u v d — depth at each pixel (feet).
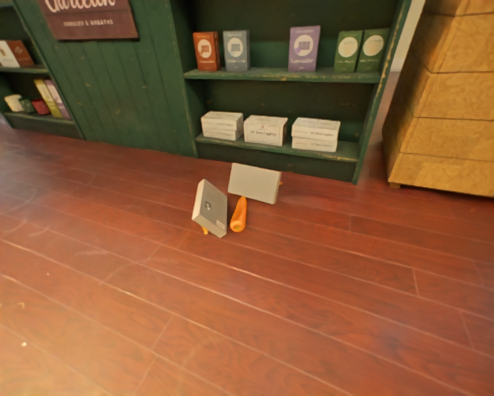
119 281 2.052
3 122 5.825
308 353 1.538
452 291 1.813
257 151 3.268
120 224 2.636
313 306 1.775
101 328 1.749
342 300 1.798
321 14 2.502
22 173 3.721
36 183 3.455
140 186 3.221
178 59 2.912
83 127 4.441
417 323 1.647
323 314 1.725
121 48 3.162
